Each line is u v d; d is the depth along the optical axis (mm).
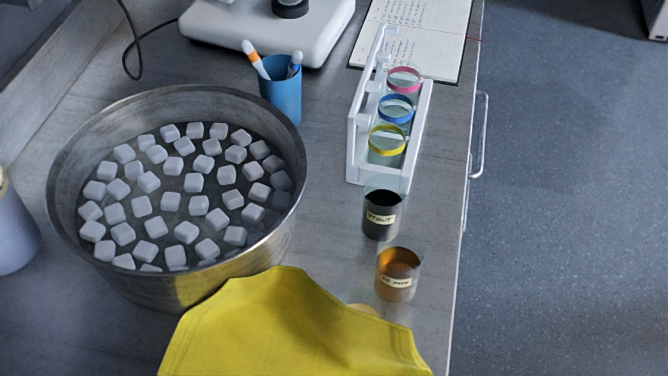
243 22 935
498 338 1634
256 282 654
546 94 2293
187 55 960
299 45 902
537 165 2053
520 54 2453
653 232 1872
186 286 595
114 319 657
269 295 669
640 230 1877
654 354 1608
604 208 1933
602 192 1977
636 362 1593
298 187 634
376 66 874
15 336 643
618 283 1751
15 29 792
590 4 2696
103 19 961
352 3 991
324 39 915
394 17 1023
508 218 1903
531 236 1858
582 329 1654
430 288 686
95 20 939
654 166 2055
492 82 2336
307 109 880
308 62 910
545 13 2646
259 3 970
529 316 1679
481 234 1861
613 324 1665
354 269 702
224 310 658
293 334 644
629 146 2116
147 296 619
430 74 921
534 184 1997
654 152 2098
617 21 2612
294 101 811
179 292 605
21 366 621
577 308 1696
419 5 1047
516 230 1872
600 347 1620
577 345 1623
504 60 2427
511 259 1802
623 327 1659
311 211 757
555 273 1771
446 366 626
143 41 983
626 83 2340
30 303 669
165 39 987
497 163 2057
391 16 1024
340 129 854
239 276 621
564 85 2329
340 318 570
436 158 819
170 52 965
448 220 750
